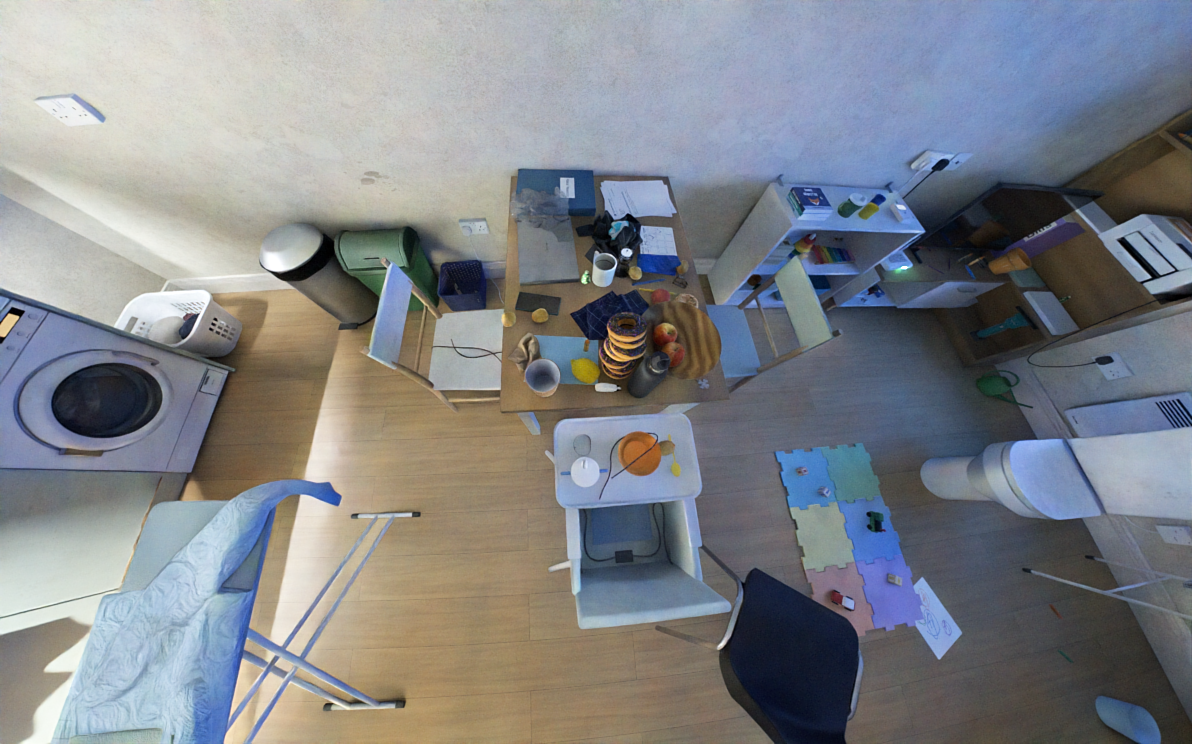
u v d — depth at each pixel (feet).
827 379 5.849
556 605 4.252
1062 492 3.661
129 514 3.771
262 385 5.316
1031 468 3.780
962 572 4.548
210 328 5.117
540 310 3.213
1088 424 4.766
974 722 3.773
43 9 2.176
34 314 3.042
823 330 3.213
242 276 5.671
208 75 2.787
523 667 3.938
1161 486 3.206
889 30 2.788
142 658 1.756
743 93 3.367
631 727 3.718
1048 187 3.970
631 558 2.975
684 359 3.194
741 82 3.258
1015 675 3.995
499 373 4.061
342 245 4.460
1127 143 3.870
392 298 3.210
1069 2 2.514
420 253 5.181
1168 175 3.908
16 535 2.819
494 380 4.020
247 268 5.533
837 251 5.398
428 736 3.588
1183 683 3.842
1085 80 3.137
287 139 3.476
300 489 2.392
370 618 4.064
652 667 3.992
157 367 4.150
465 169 4.120
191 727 1.555
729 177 4.462
